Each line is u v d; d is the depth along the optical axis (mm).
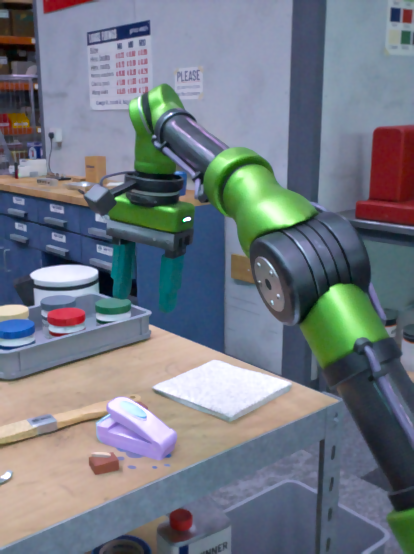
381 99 2886
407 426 445
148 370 1037
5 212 3874
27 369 1016
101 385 985
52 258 3641
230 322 3267
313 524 1556
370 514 2147
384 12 2783
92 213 3090
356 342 466
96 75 3824
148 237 765
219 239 3156
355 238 490
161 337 1184
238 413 862
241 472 814
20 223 3736
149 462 767
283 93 2747
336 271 485
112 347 1117
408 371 2674
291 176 2789
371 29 2754
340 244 488
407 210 2470
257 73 2842
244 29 2858
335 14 2604
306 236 492
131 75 3555
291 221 507
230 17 2912
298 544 1603
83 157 4109
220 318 3264
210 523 1013
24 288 2892
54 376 1022
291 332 2946
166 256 768
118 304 1149
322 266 484
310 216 512
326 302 483
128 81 3586
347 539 1479
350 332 473
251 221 526
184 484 757
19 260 3834
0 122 6941
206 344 3240
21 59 7310
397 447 451
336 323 477
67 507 684
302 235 493
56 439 826
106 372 1033
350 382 473
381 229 2540
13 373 1002
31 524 657
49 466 764
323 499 932
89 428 852
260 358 3138
